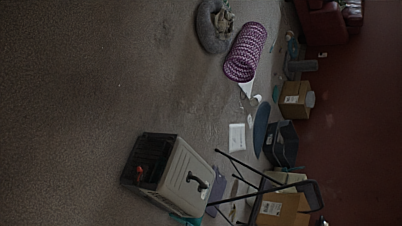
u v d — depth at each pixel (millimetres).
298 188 1956
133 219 1707
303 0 3745
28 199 1206
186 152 1626
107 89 1568
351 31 4072
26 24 1204
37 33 1247
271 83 3450
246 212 2926
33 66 1236
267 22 3374
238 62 2700
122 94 1653
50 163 1298
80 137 1431
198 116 2250
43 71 1275
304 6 3811
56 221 1310
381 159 3009
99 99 1526
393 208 2678
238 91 2775
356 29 4016
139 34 1757
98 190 1512
